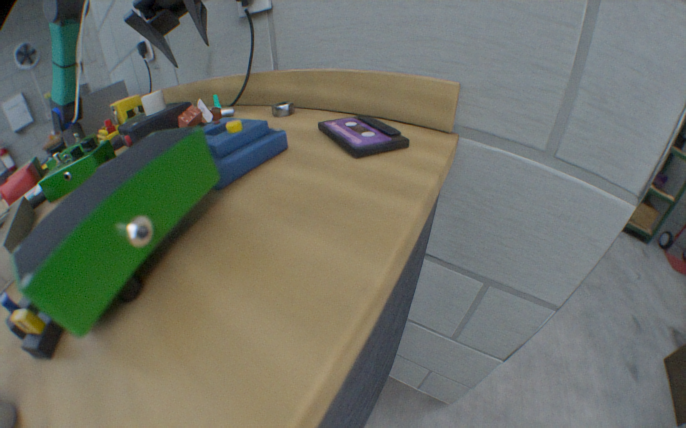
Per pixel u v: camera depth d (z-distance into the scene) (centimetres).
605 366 80.3
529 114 22.1
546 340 95.6
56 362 6.0
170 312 9.3
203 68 42.2
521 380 83.6
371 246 12.8
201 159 11.8
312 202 15.7
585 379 78.3
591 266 26.8
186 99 48.7
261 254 12.2
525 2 15.4
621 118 16.0
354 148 20.1
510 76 20.9
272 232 13.5
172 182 10.2
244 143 18.4
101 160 21.6
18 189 19.3
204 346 8.4
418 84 25.0
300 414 7.0
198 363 7.8
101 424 5.1
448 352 58.4
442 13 20.2
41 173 27.5
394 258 12.4
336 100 31.4
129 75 62.9
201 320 9.2
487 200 31.1
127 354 7.4
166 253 12.1
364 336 11.6
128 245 8.2
